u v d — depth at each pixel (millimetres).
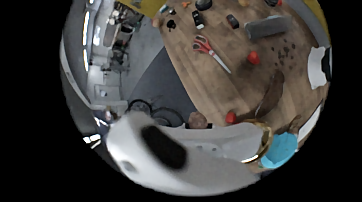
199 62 325
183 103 1232
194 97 309
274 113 144
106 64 1939
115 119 2052
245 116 201
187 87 333
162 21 528
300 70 111
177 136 82
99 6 1165
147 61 1987
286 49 160
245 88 226
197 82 315
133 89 2371
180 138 77
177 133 91
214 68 292
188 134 90
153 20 456
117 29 2952
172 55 406
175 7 488
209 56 309
